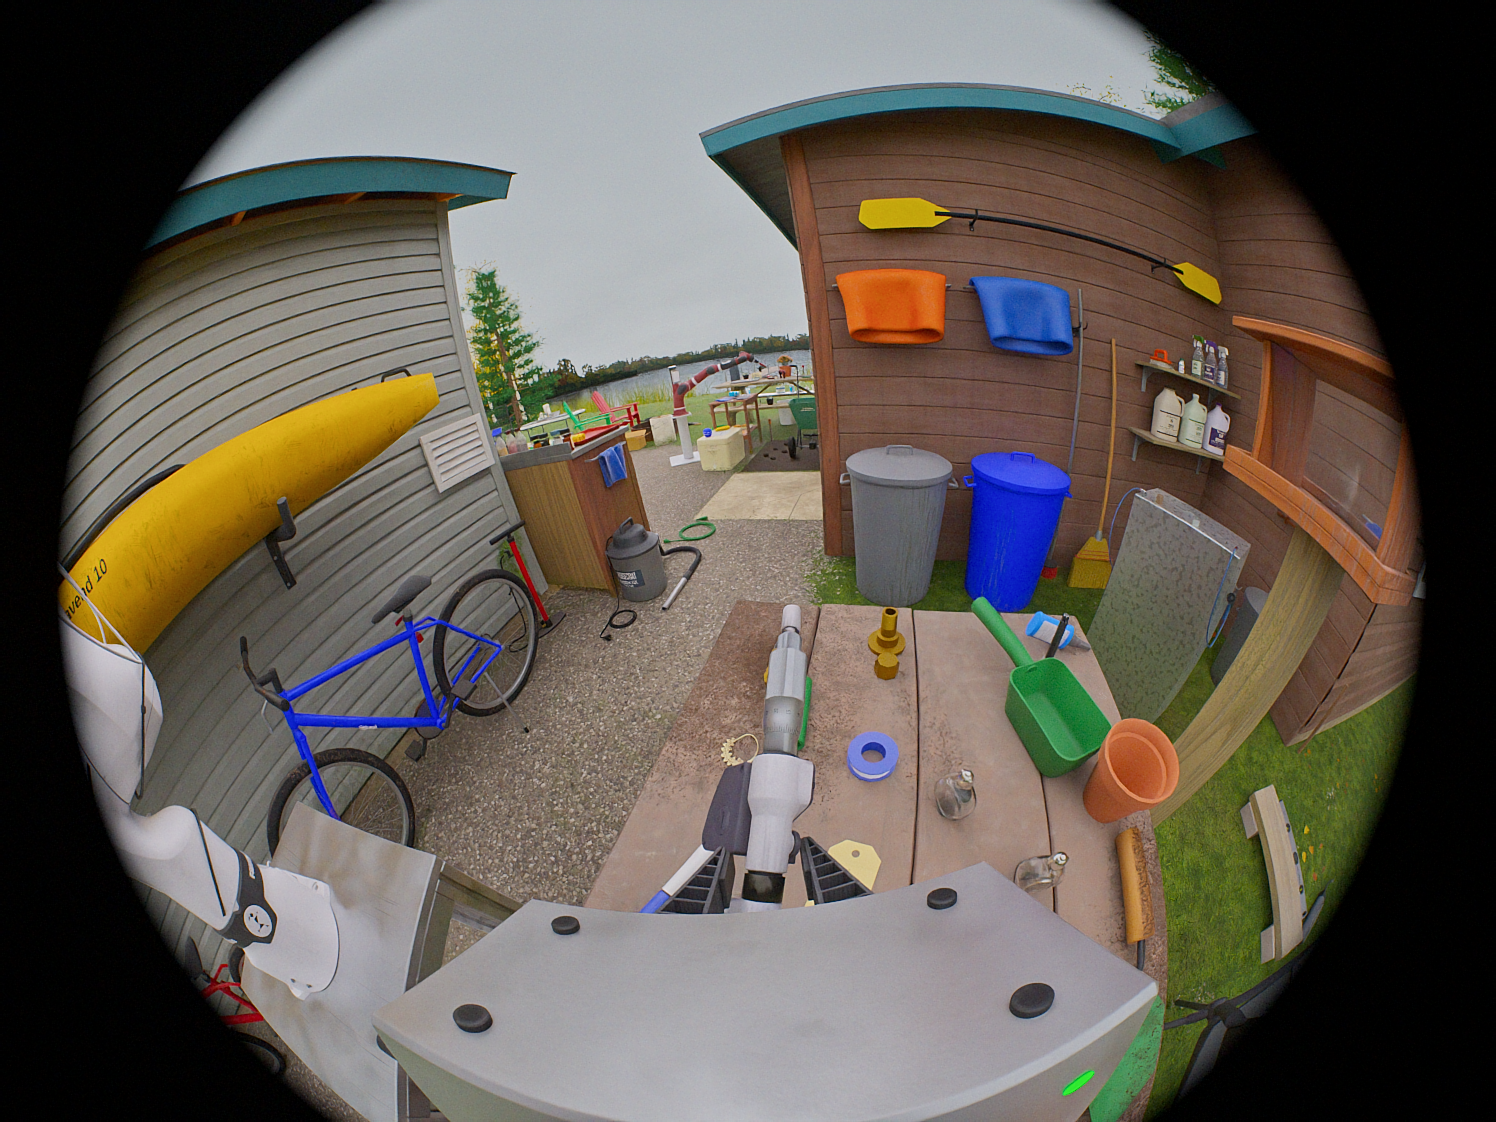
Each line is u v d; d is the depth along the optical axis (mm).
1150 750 217
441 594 1624
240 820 395
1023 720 325
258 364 518
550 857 997
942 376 1615
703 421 7082
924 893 56
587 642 1968
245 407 525
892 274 1317
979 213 1072
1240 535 934
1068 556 1857
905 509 1557
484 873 914
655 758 1337
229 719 493
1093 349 1221
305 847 217
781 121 903
